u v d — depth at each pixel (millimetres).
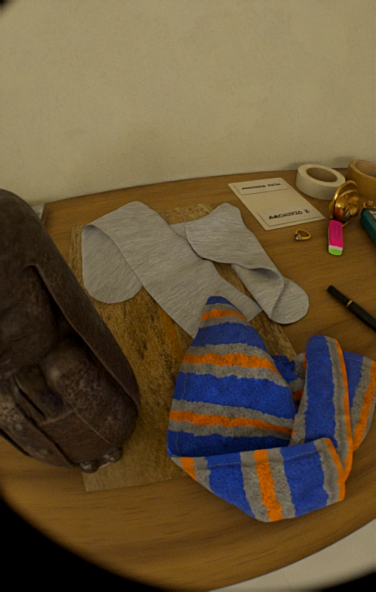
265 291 293
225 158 506
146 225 373
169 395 216
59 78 315
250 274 314
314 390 193
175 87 396
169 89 395
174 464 173
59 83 320
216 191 464
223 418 201
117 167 441
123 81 360
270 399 194
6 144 333
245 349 222
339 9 381
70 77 322
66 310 107
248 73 421
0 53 245
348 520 143
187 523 140
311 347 237
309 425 172
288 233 397
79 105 354
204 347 237
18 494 121
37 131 347
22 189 387
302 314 293
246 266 322
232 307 272
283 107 480
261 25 372
